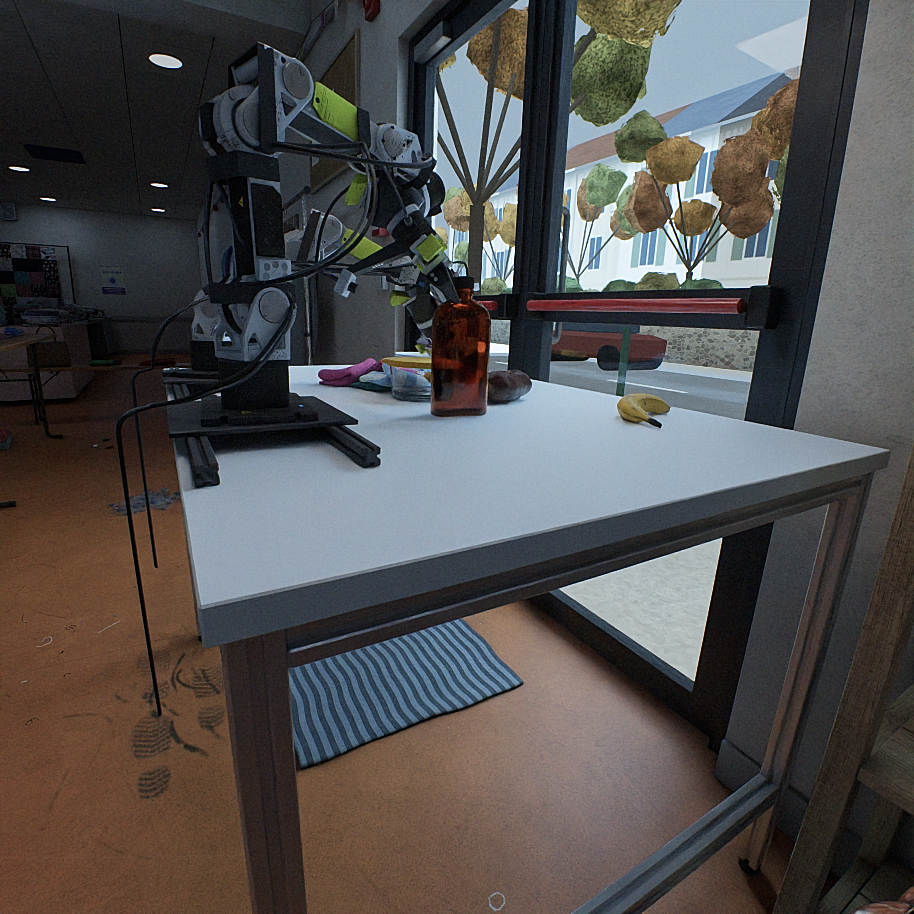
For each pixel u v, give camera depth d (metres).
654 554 0.472
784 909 0.621
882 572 0.504
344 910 0.817
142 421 4.384
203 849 0.902
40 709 1.199
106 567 1.892
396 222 0.731
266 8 2.883
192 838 0.920
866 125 0.758
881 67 0.731
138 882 0.838
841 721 0.549
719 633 1.148
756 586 1.042
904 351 0.751
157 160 6.532
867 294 0.784
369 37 2.301
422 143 2.110
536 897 0.849
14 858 0.858
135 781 1.029
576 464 0.557
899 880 0.766
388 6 2.106
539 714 1.268
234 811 0.979
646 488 0.484
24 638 1.457
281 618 0.286
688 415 0.901
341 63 2.595
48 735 1.126
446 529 0.372
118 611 1.619
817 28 0.853
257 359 0.594
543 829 0.971
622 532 0.424
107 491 2.679
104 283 10.289
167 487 2.755
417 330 2.319
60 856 0.869
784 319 0.962
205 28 2.961
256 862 0.329
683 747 1.176
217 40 3.558
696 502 0.470
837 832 0.567
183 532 2.225
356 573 0.305
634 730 1.224
